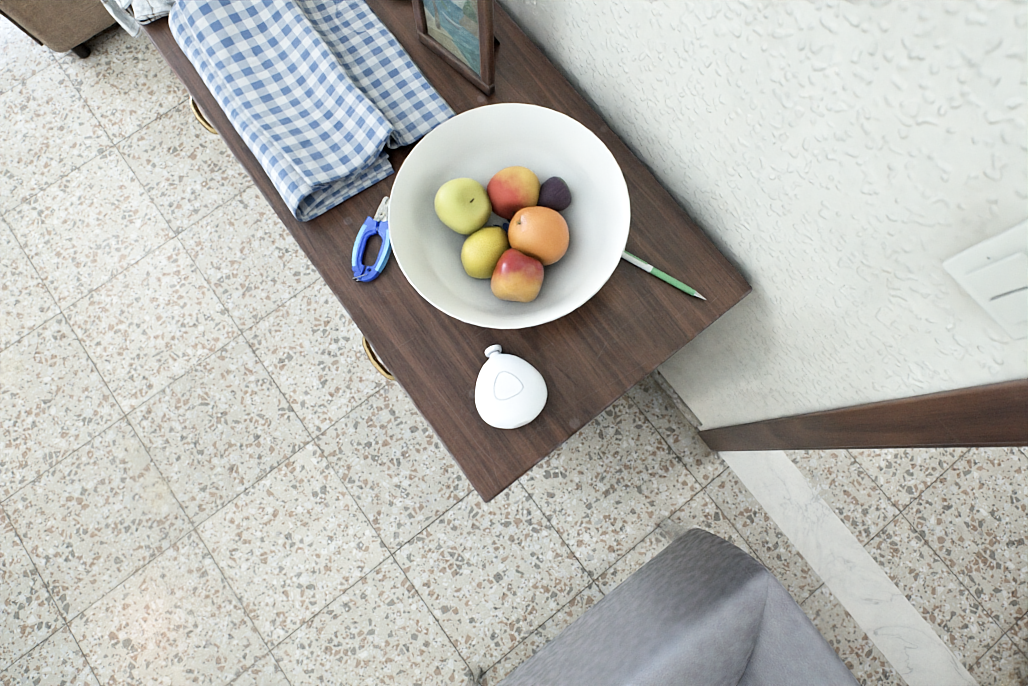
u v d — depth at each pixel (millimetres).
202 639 1398
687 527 1452
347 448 1495
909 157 412
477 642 1396
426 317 703
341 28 784
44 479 1479
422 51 783
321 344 1554
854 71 405
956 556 1436
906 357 566
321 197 722
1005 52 315
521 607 1413
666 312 704
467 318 618
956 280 438
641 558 1437
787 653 736
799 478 1478
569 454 1492
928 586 1421
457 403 680
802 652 729
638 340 696
